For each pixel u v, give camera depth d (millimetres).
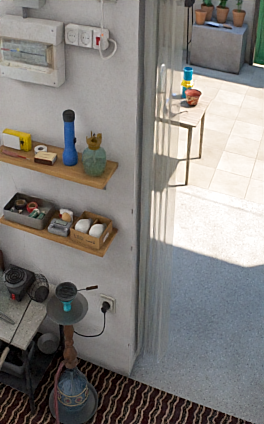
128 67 1758
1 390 2421
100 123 1908
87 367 2554
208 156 4223
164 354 2632
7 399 2383
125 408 2373
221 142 4418
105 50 1763
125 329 2361
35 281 2392
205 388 2469
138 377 2515
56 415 2092
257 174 4030
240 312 2872
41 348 2481
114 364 2510
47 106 1969
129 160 1931
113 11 1684
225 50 5598
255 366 2575
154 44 1764
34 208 2156
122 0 1654
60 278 2381
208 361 2600
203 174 4003
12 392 2416
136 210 2073
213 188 3853
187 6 5566
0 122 2101
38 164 1929
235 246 3329
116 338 2415
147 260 2275
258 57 5882
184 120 3638
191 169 4055
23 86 1972
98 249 1991
